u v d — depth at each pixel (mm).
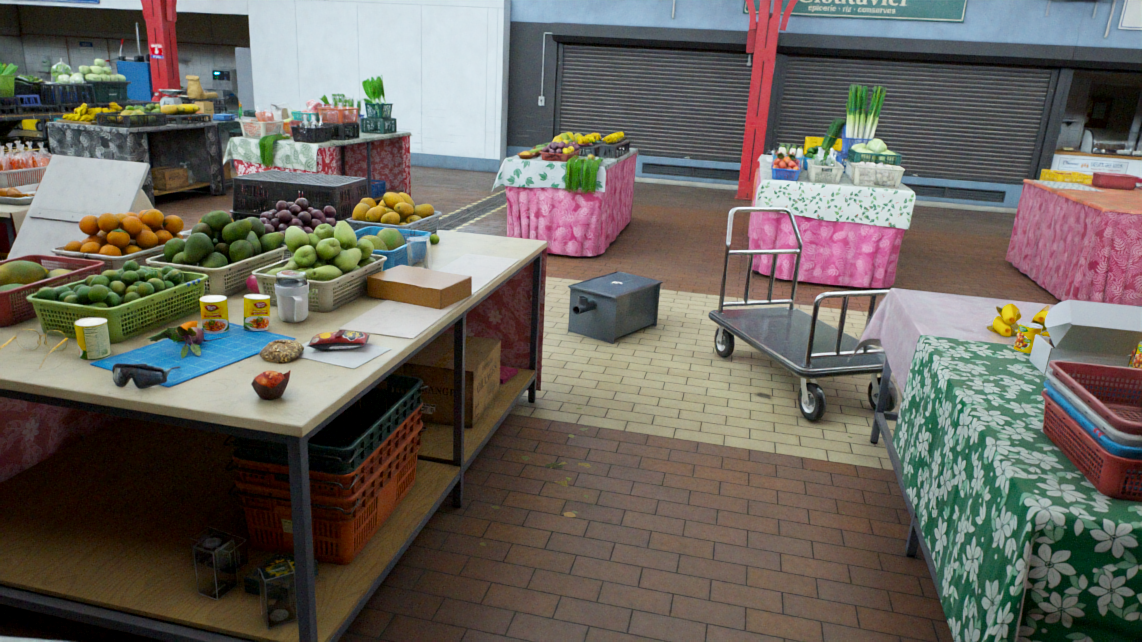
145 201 4800
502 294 4122
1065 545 1794
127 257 2791
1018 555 1804
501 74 12876
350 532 2418
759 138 11620
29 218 3467
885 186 6765
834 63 12140
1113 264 6393
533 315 4054
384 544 2570
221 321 2392
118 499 2738
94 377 2037
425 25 12925
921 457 2743
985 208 12109
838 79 12184
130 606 2218
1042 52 11233
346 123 8253
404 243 3388
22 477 2841
